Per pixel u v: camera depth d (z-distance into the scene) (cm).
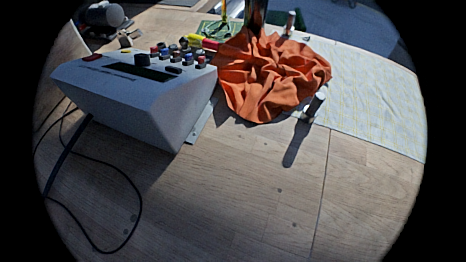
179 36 50.3
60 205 25.9
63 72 24.2
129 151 31.3
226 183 28.2
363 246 22.6
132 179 28.6
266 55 43.8
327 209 25.7
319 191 27.2
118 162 30.2
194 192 27.5
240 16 112.1
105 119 30.4
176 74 27.5
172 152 30.3
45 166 29.5
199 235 24.3
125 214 25.7
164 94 21.7
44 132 33.8
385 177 27.8
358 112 35.1
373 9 278.5
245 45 45.3
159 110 21.8
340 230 24.0
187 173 29.1
